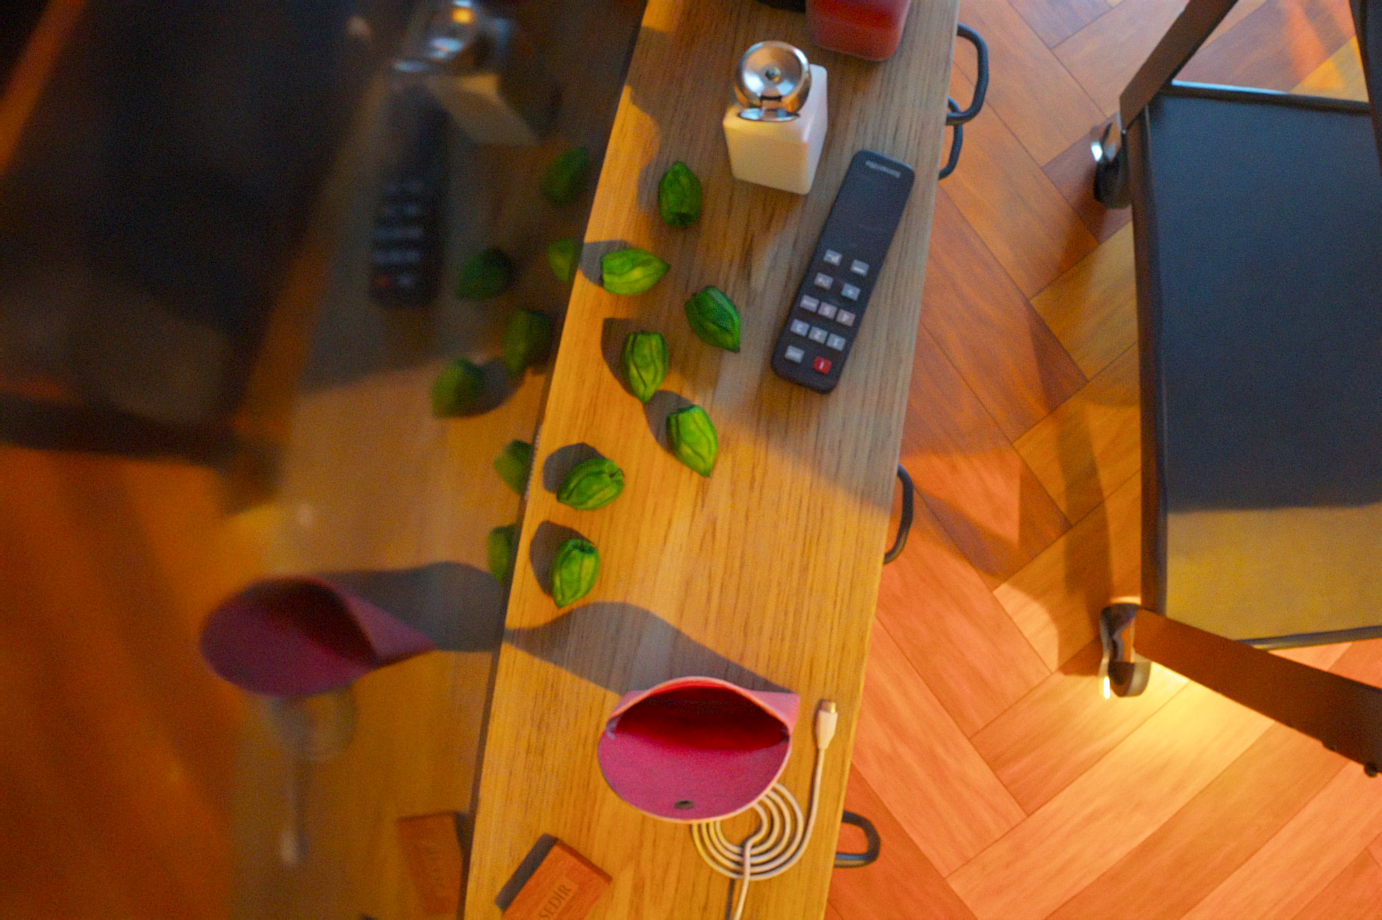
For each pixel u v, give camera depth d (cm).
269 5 19.4
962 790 93.6
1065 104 119.3
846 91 61.6
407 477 31.4
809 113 51.0
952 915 88.8
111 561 15.5
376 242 27.1
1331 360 90.4
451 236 32.9
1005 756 94.9
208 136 18.0
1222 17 84.8
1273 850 91.1
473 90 32.8
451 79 30.7
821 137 58.1
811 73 49.3
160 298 17.0
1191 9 81.3
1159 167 96.2
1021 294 111.4
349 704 27.3
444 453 34.7
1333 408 88.8
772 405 55.3
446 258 32.8
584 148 48.2
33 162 12.7
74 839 12.9
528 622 50.6
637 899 45.8
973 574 101.3
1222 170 96.5
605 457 53.9
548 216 44.0
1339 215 95.5
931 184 59.9
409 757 32.5
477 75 32.9
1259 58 123.0
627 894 45.8
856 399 55.6
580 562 49.2
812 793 48.3
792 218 58.8
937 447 105.6
